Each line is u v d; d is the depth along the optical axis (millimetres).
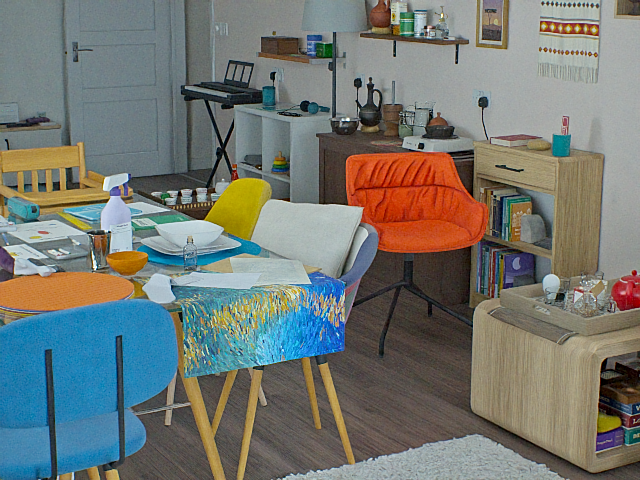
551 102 5619
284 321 3299
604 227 5402
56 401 2773
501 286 5696
